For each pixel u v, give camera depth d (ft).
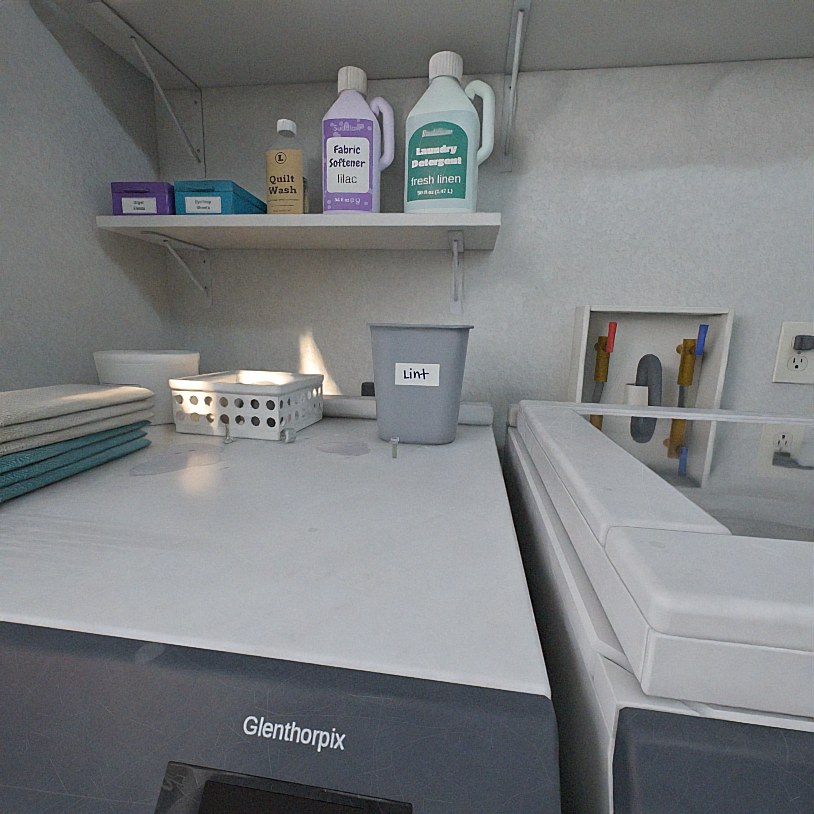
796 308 2.550
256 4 2.054
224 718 0.633
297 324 2.995
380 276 2.858
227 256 2.981
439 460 1.751
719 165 2.479
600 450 1.337
